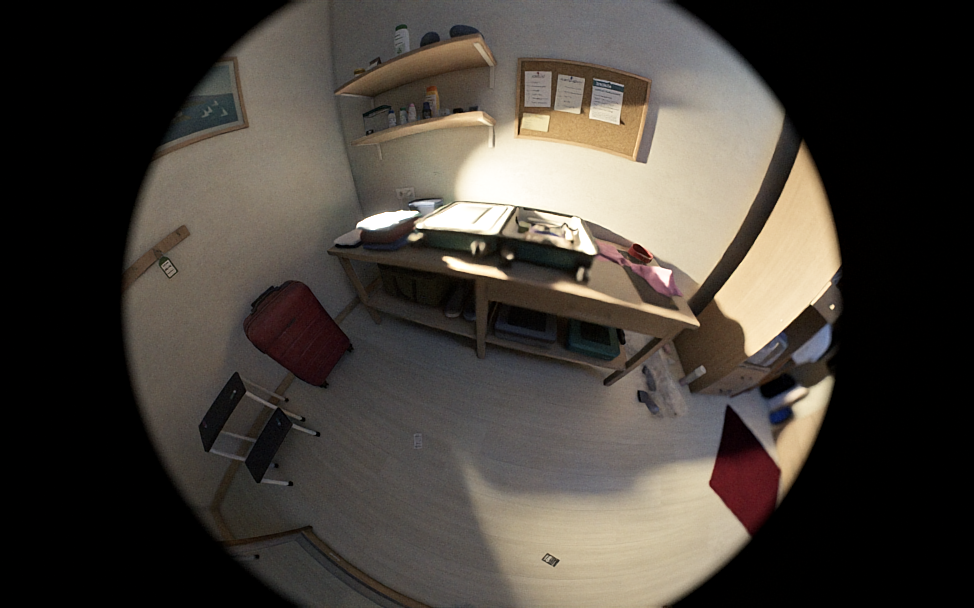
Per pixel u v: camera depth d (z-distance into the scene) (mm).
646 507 384
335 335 932
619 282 595
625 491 488
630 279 615
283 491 362
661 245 773
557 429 805
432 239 697
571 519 447
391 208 1197
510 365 1110
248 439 422
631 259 743
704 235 593
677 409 742
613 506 447
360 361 1083
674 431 645
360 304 1498
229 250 416
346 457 630
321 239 1002
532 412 887
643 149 504
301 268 903
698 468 413
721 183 374
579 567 245
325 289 1139
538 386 1001
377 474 601
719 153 292
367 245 740
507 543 393
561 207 880
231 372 455
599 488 536
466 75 493
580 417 840
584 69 344
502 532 436
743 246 531
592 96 426
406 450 718
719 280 782
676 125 342
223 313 426
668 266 827
